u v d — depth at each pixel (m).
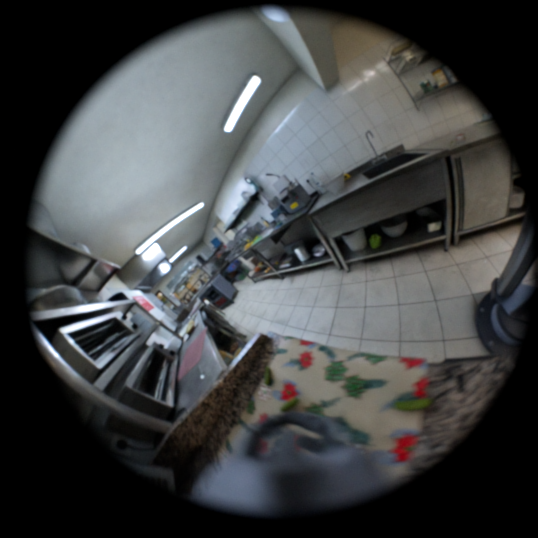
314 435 0.083
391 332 0.586
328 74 0.313
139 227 0.986
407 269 0.777
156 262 1.452
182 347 0.680
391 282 0.840
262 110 0.867
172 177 0.930
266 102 0.758
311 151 1.130
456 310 0.292
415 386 0.062
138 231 1.009
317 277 1.680
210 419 0.154
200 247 4.505
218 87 0.350
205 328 0.637
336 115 0.697
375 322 0.730
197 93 0.310
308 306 1.391
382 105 0.407
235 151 1.417
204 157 1.074
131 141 0.268
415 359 0.092
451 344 0.225
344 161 1.053
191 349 0.532
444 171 0.258
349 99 0.509
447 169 0.255
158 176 0.745
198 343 0.532
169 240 2.057
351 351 0.188
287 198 1.309
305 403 0.142
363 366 0.140
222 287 3.102
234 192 2.131
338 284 1.317
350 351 0.189
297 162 1.309
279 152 1.285
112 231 0.595
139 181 0.583
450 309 0.331
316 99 0.627
